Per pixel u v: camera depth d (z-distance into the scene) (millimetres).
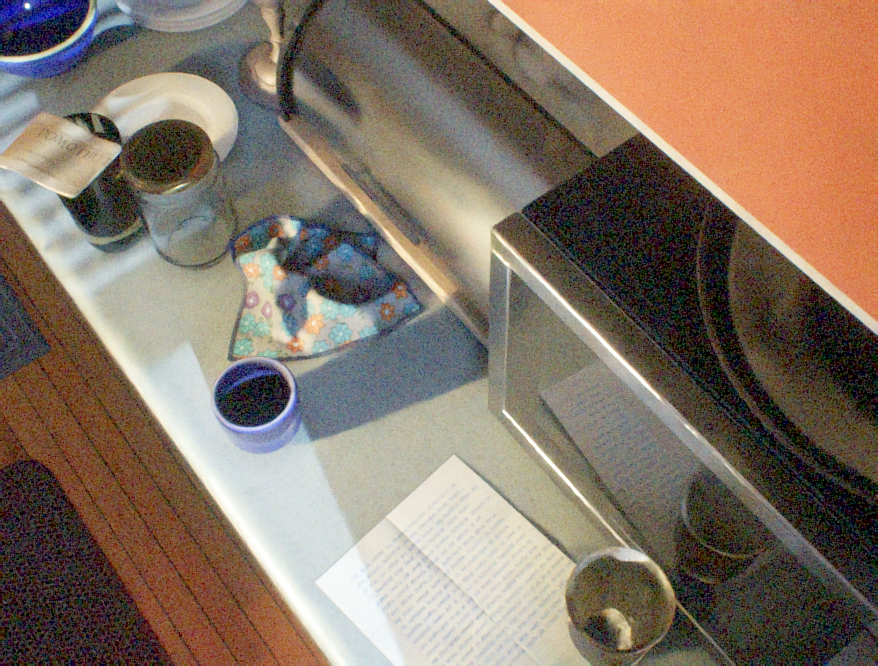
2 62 1175
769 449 669
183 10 1256
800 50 454
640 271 738
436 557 939
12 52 1252
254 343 1056
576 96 972
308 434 1005
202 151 1001
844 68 439
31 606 1785
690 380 694
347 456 992
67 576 1810
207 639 1756
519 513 958
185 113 1204
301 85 1110
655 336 712
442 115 996
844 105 451
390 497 970
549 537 946
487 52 1000
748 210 545
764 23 463
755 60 480
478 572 931
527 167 950
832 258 512
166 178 986
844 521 643
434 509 962
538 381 855
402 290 1076
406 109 1016
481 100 985
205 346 1058
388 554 942
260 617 1771
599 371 747
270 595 1790
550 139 954
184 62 1256
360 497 971
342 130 1081
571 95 972
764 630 760
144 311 1081
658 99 556
